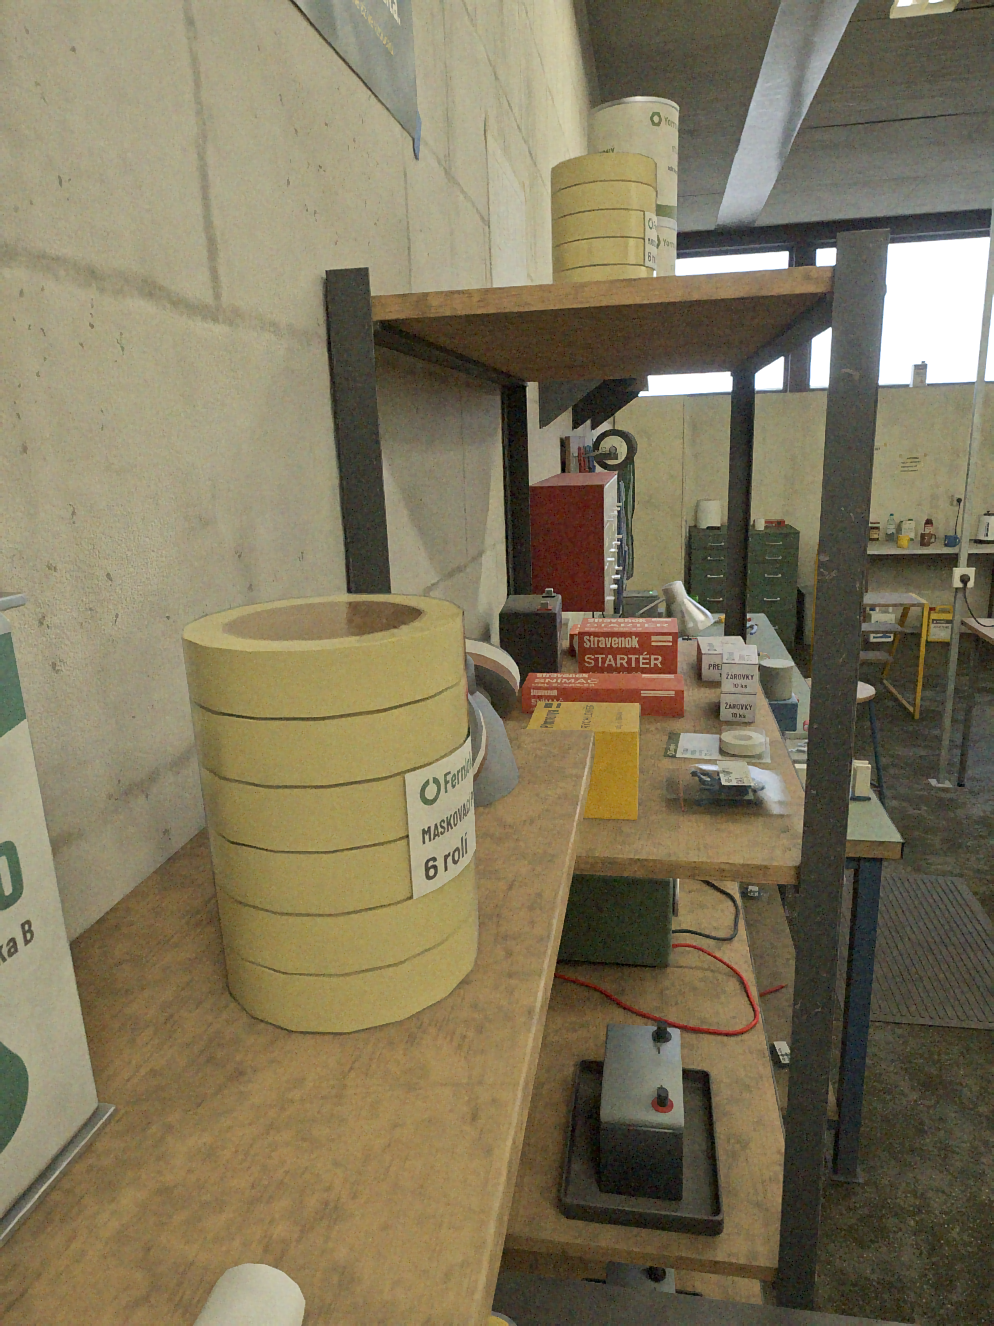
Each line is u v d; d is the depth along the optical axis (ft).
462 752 1.098
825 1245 5.928
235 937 1.089
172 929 1.310
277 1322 0.645
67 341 1.275
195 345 1.629
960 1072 7.464
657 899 4.237
